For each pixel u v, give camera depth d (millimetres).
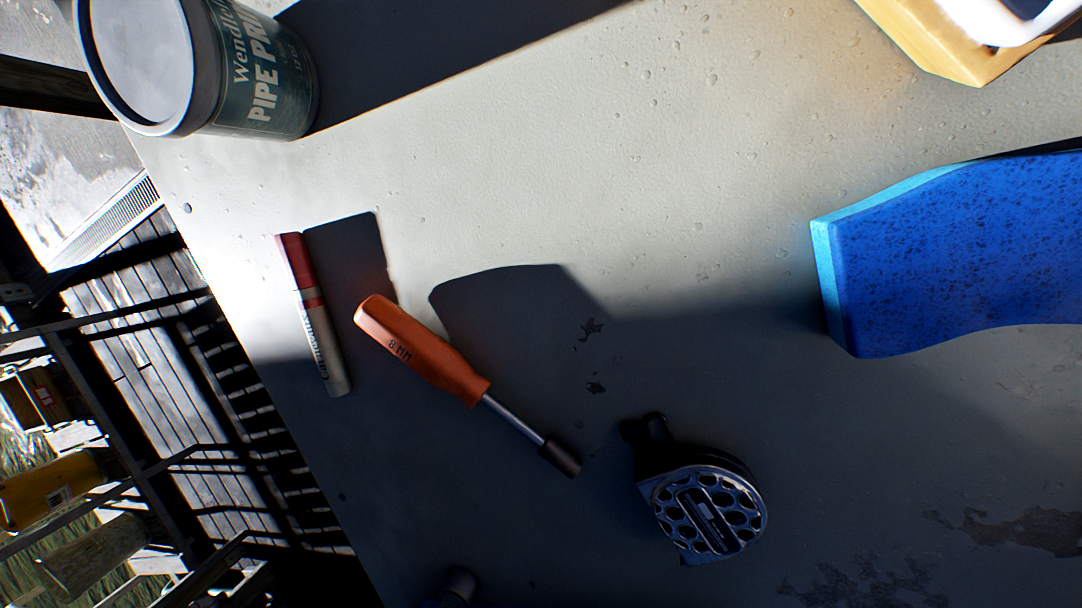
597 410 239
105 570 1677
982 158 154
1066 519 179
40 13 1477
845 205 172
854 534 211
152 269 1702
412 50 212
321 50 229
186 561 1829
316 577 1991
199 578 1968
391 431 301
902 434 190
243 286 307
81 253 1839
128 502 1822
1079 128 143
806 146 170
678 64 176
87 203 1714
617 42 181
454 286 246
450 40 205
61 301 2010
